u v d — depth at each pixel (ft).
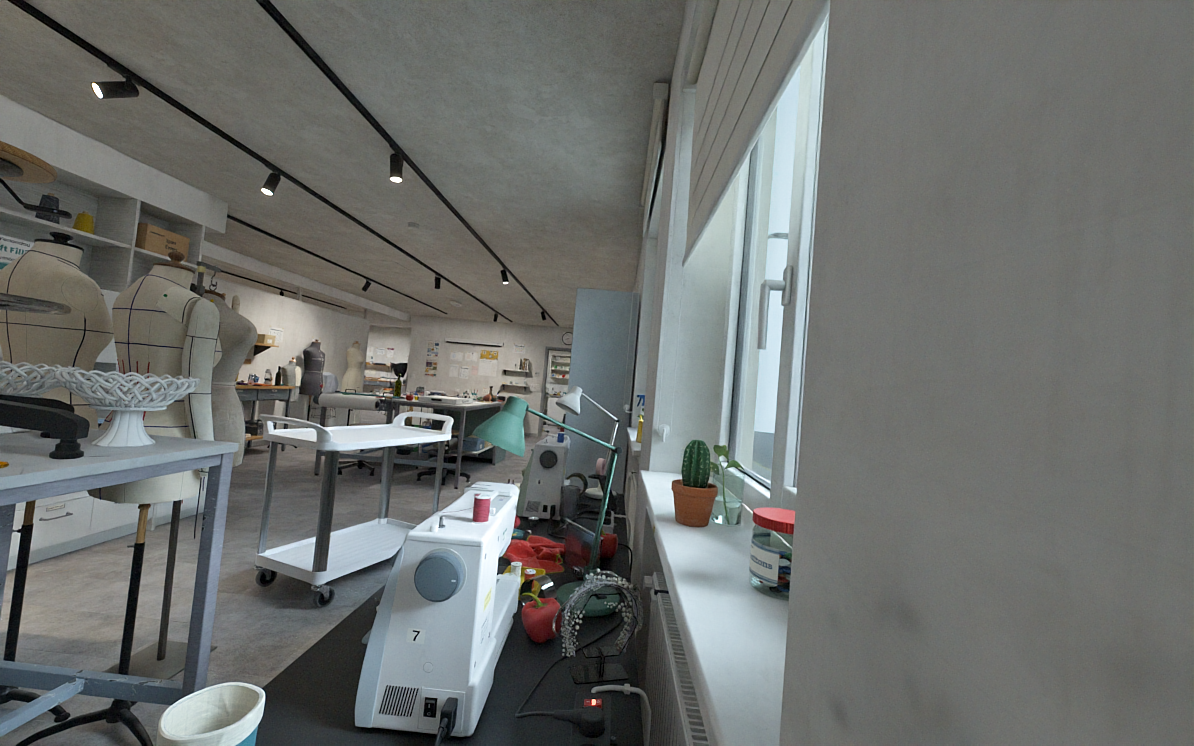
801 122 2.917
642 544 4.955
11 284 5.141
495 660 2.783
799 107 2.977
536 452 5.915
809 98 2.831
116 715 5.093
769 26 2.311
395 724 2.212
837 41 1.033
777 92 2.039
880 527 0.718
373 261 19.557
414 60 6.709
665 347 5.012
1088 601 0.404
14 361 5.180
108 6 6.167
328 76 7.136
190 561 9.438
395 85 7.337
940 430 0.605
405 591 2.238
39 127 9.248
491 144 8.927
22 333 5.119
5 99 8.718
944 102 0.652
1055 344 0.455
